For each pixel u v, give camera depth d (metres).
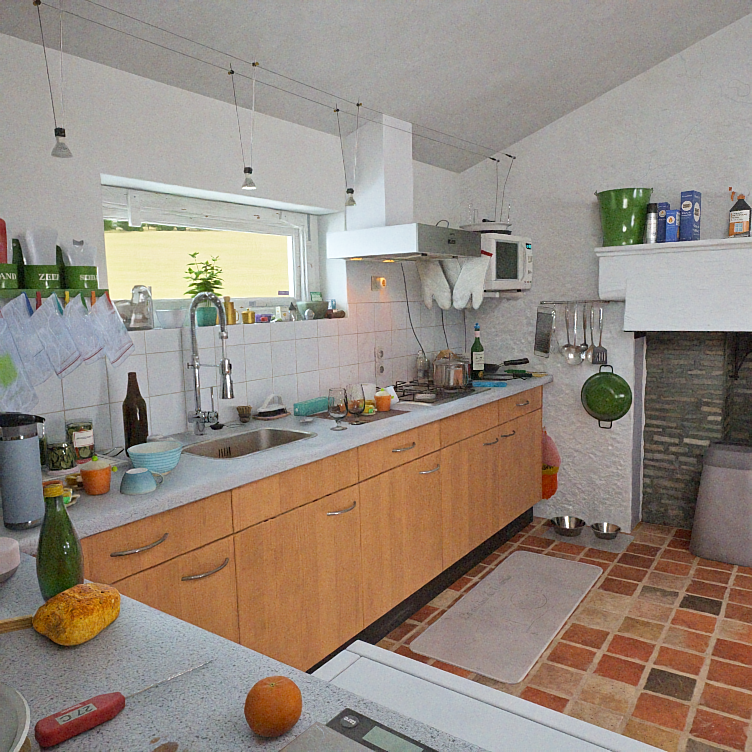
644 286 3.260
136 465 1.750
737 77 3.094
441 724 0.785
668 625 2.635
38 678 0.818
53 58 1.922
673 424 3.671
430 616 2.762
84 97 2.007
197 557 1.725
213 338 2.465
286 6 2.037
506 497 3.409
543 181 3.707
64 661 0.855
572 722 0.781
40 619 0.912
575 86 3.257
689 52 3.200
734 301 3.029
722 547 3.219
